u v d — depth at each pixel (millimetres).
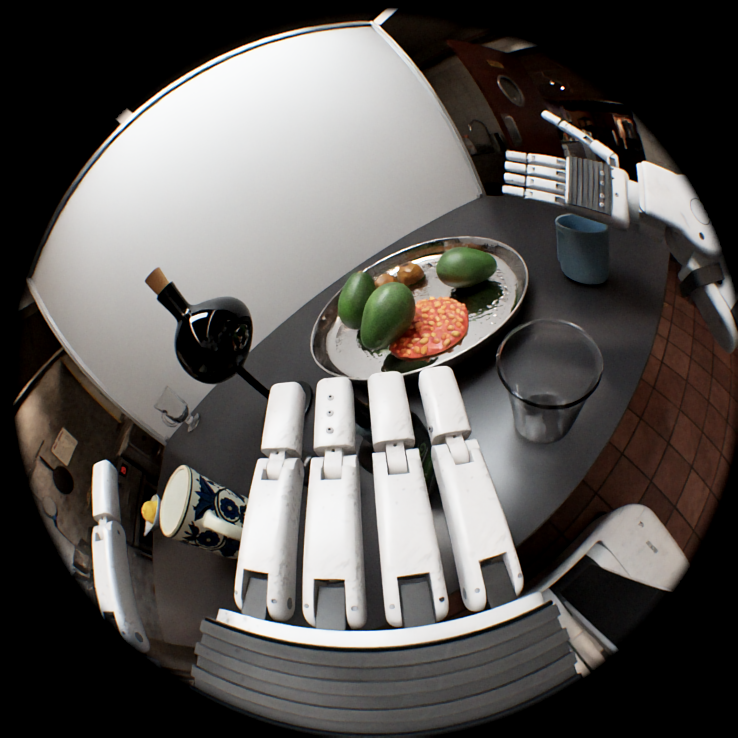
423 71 1096
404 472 73
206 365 251
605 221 145
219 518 200
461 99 1278
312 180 512
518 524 150
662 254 179
